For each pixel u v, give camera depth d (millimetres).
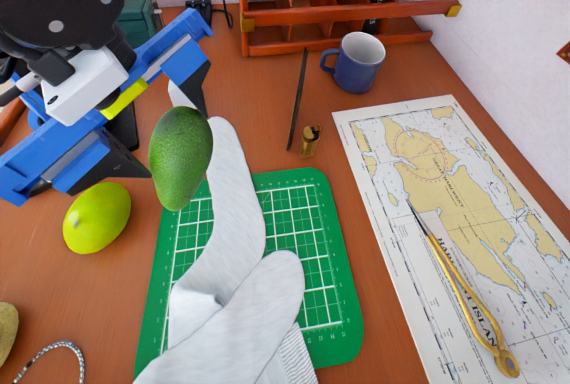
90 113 205
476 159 444
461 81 565
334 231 365
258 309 309
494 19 489
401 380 283
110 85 150
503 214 390
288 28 576
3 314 287
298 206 384
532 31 428
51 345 290
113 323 303
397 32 673
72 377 278
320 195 396
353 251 352
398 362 291
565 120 396
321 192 399
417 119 494
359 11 530
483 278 340
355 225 372
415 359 293
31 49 136
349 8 523
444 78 569
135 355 288
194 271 330
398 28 685
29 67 136
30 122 383
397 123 486
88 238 311
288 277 328
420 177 420
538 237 373
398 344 299
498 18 481
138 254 343
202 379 274
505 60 473
